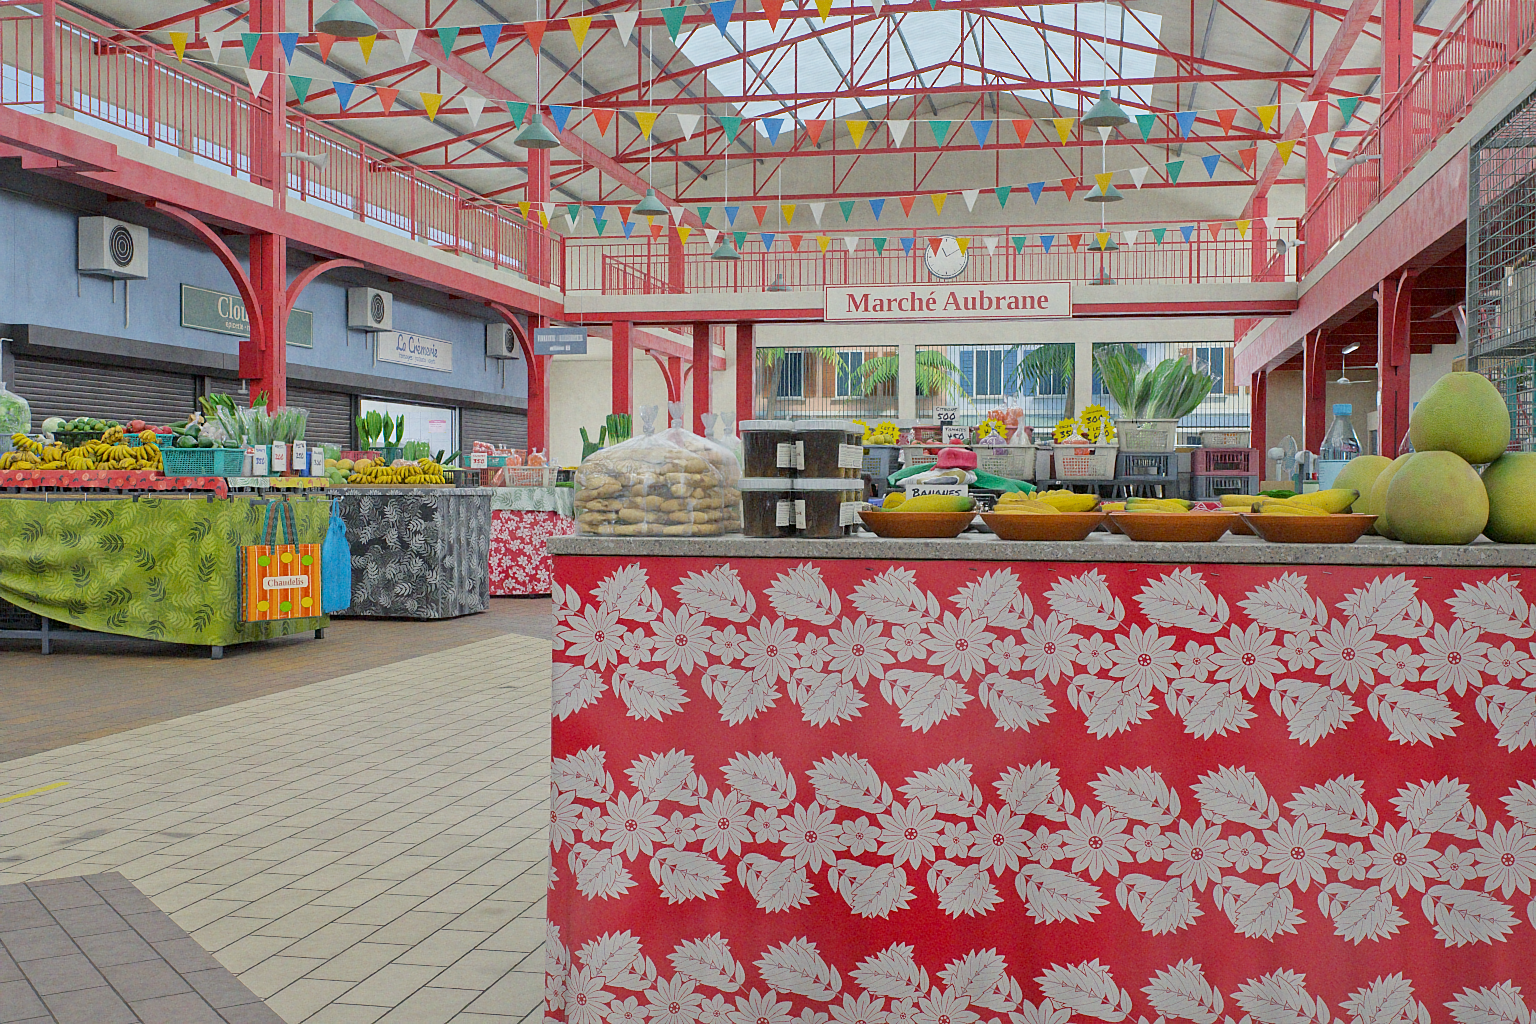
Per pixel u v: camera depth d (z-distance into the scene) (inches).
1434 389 96.52
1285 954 93.48
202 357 747.68
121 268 674.64
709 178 1645.90
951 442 280.33
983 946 97.43
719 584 100.27
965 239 1007.62
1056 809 96.32
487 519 462.91
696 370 1167.62
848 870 98.38
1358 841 92.87
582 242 1673.05
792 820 99.31
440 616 430.17
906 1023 98.73
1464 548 91.62
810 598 99.16
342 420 911.99
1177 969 94.79
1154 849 94.95
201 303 758.90
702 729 100.55
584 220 1672.30
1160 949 94.76
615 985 100.90
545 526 513.84
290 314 842.41
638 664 101.35
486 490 460.94
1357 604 92.97
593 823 102.20
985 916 97.47
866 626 98.41
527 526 515.00
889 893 98.19
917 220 1605.32
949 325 1600.61
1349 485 110.45
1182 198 1555.44
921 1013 98.56
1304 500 103.24
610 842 101.42
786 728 99.55
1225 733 94.71
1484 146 178.11
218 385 782.47
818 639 99.13
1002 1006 96.78
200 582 337.25
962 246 1007.55
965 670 97.64
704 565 100.47
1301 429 1537.09
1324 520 94.46
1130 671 95.38
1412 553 92.15
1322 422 1012.73
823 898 98.73
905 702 97.86
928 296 1094.79
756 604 99.92
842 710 98.72
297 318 849.78
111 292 691.82
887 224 1611.19
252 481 347.62
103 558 341.00
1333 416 1531.28
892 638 97.98
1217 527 96.54
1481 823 91.66
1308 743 93.41
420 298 1006.41
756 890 99.76
